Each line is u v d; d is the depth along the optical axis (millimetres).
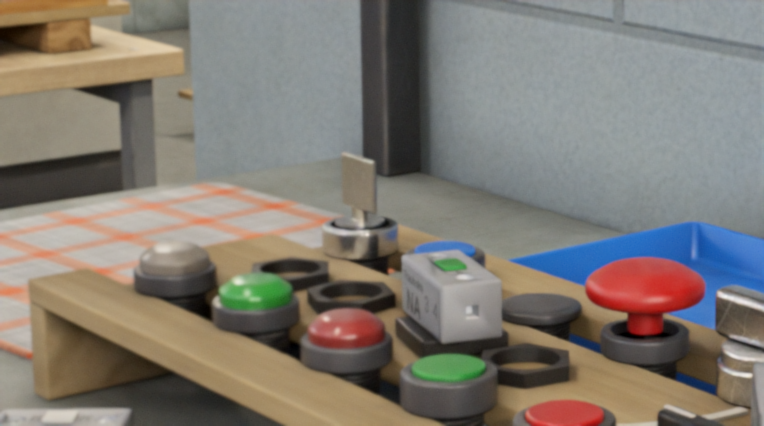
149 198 1060
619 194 1026
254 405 647
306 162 1238
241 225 1009
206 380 668
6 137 4634
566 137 1051
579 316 727
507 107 1084
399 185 1106
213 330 700
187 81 6254
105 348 772
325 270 757
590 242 912
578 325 728
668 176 997
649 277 667
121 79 3102
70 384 765
